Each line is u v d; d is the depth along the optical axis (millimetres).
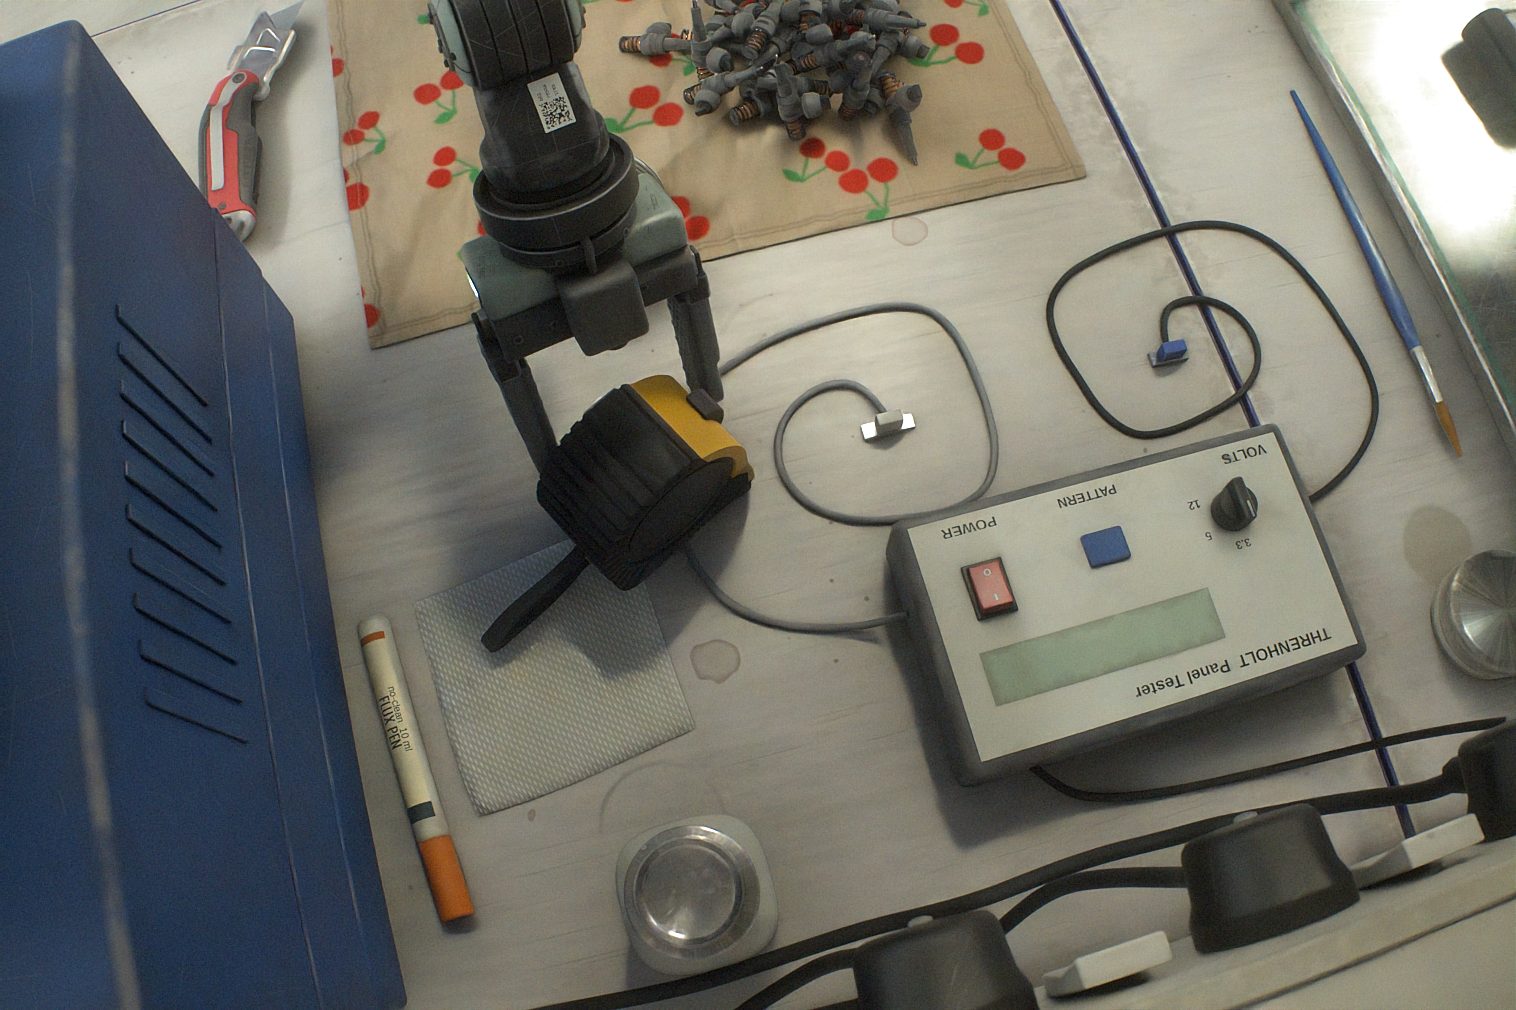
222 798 344
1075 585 481
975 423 550
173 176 424
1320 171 596
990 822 493
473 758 501
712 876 383
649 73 613
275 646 428
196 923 301
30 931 259
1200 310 569
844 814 494
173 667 331
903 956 236
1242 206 588
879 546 531
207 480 399
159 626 331
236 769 361
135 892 273
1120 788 496
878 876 486
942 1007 230
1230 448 500
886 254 578
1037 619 477
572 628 519
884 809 495
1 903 261
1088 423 549
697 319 469
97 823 269
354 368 561
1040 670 469
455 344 565
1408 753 499
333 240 585
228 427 438
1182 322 566
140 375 357
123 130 379
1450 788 292
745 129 601
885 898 483
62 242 322
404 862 488
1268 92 613
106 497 315
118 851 271
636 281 414
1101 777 498
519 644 517
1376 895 240
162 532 346
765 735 505
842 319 567
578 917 481
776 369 559
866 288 572
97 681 284
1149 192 594
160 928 280
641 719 507
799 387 556
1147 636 473
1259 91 613
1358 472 541
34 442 301
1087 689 467
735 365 560
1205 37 625
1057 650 472
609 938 478
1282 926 233
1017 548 486
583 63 617
